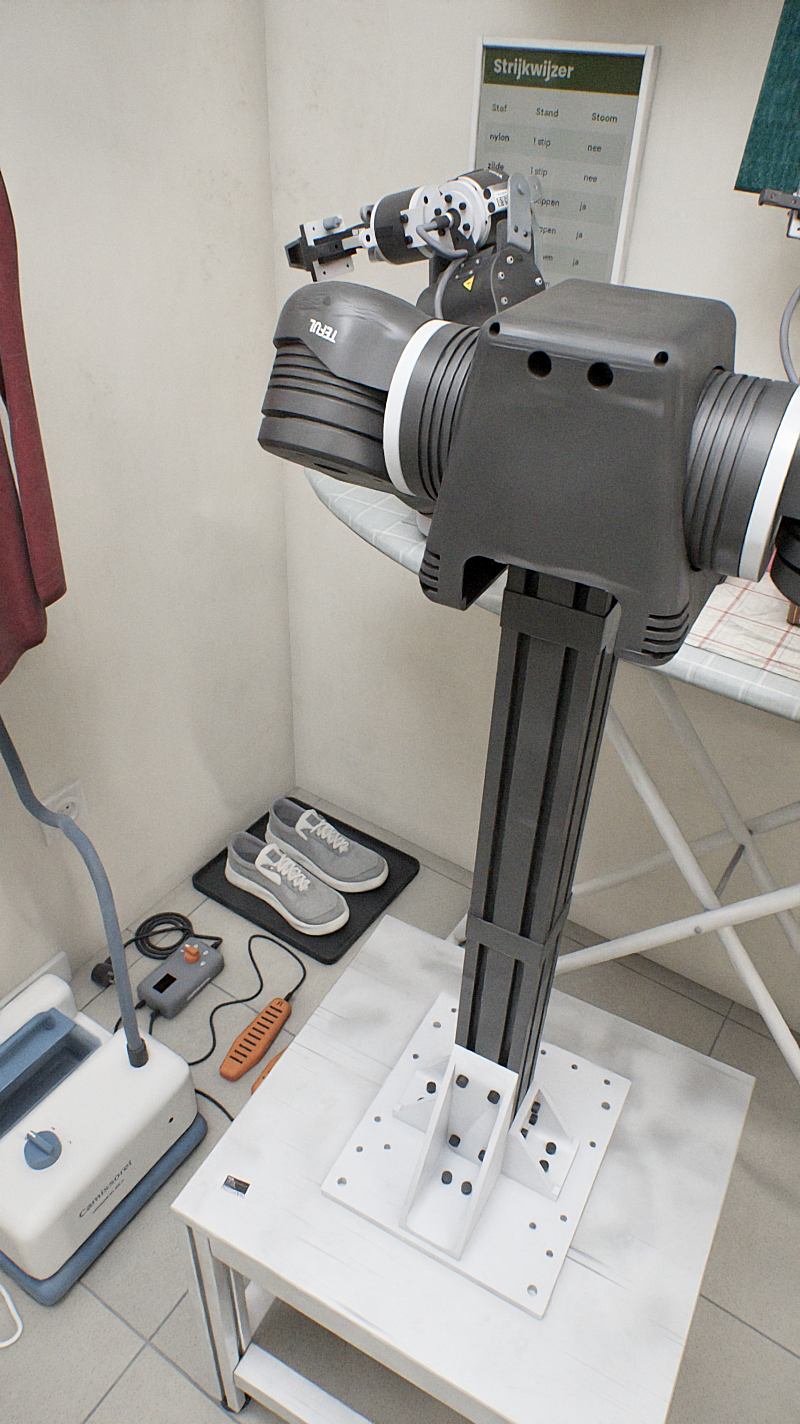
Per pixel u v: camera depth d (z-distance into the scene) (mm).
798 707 806
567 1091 960
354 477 587
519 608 554
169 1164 1331
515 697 603
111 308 1219
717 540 463
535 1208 864
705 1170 909
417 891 1819
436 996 1059
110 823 1579
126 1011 1225
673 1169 908
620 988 1654
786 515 446
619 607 555
